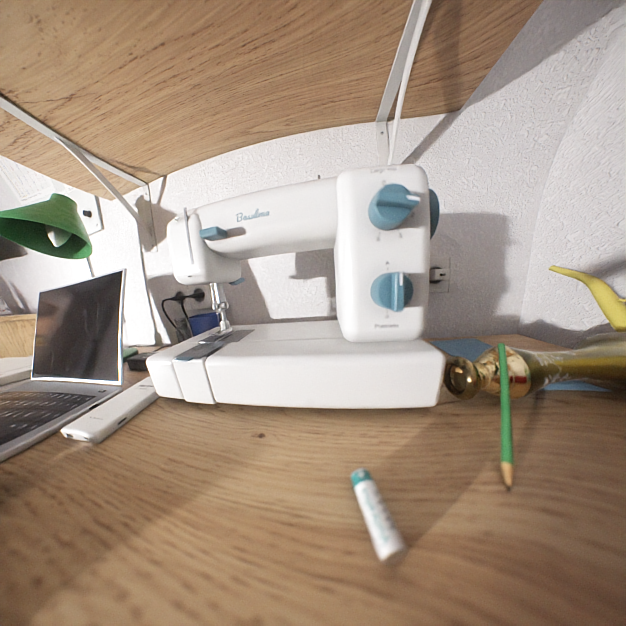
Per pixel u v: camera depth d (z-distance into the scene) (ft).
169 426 0.601
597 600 0.206
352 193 0.510
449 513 0.281
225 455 0.480
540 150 0.871
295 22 0.546
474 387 0.496
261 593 0.216
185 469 0.433
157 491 0.368
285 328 0.978
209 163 1.230
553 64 0.797
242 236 0.638
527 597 0.202
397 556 0.223
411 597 0.202
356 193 0.506
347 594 0.209
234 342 0.801
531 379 0.447
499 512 0.269
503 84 0.828
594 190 0.762
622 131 0.724
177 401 0.759
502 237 1.036
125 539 0.278
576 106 0.818
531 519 0.257
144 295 1.664
